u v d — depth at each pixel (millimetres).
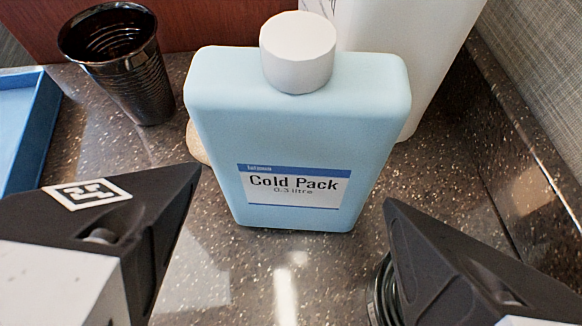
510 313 63
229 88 118
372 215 246
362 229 240
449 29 179
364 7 157
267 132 131
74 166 271
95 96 311
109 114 300
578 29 188
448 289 79
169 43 337
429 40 185
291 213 206
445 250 86
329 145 136
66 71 330
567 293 76
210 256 231
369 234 238
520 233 224
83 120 296
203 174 266
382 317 182
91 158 275
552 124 212
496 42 254
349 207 191
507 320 60
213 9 311
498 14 248
